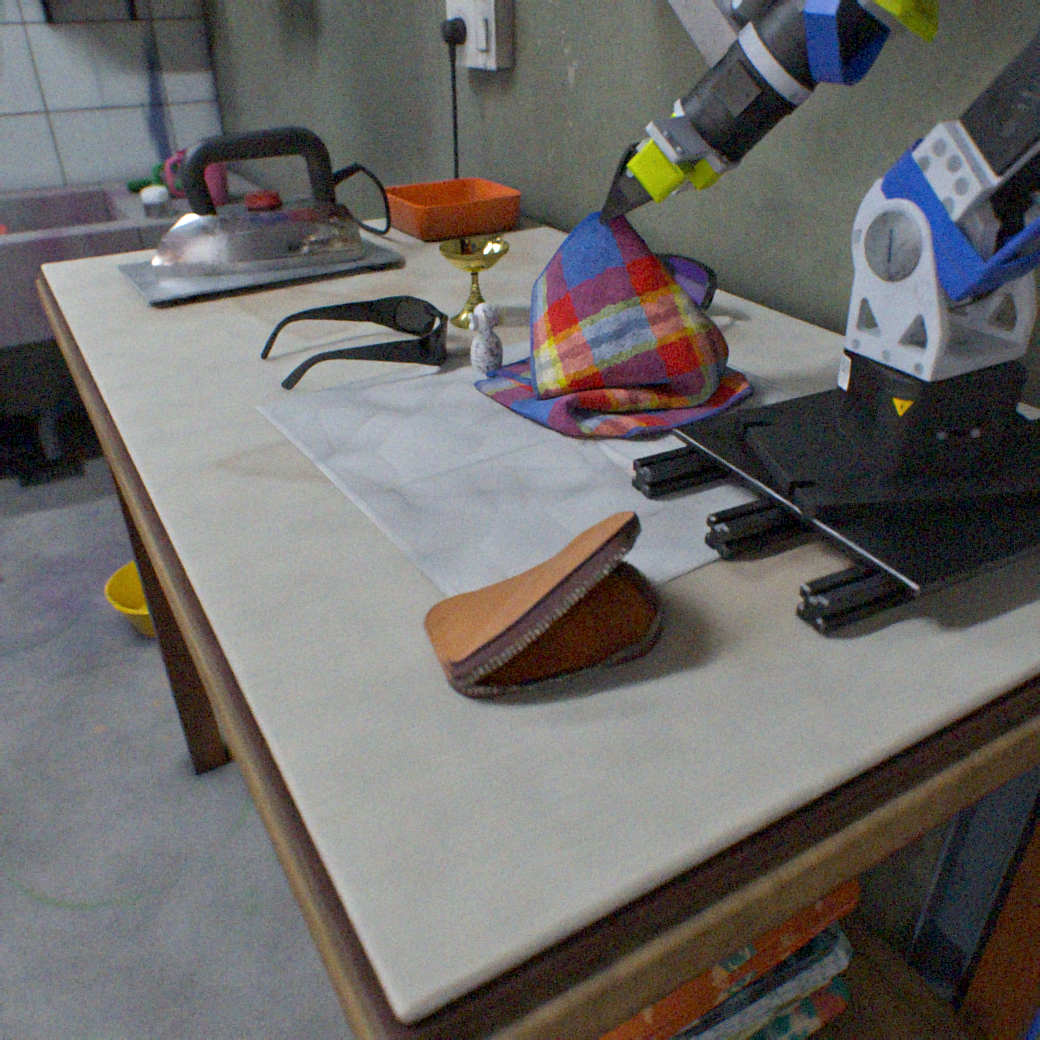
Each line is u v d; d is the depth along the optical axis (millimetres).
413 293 938
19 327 1970
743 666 426
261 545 522
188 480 591
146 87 2396
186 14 2369
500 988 300
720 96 538
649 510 550
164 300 900
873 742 383
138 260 1063
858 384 523
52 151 2353
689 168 535
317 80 1809
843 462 524
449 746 383
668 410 667
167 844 1318
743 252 914
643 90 978
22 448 2376
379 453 620
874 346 502
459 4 1198
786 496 509
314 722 397
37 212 2320
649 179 533
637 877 327
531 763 375
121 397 711
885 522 484
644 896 329
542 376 666
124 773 1438
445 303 908
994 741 410
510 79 1199
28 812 1372
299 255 977
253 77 2168
